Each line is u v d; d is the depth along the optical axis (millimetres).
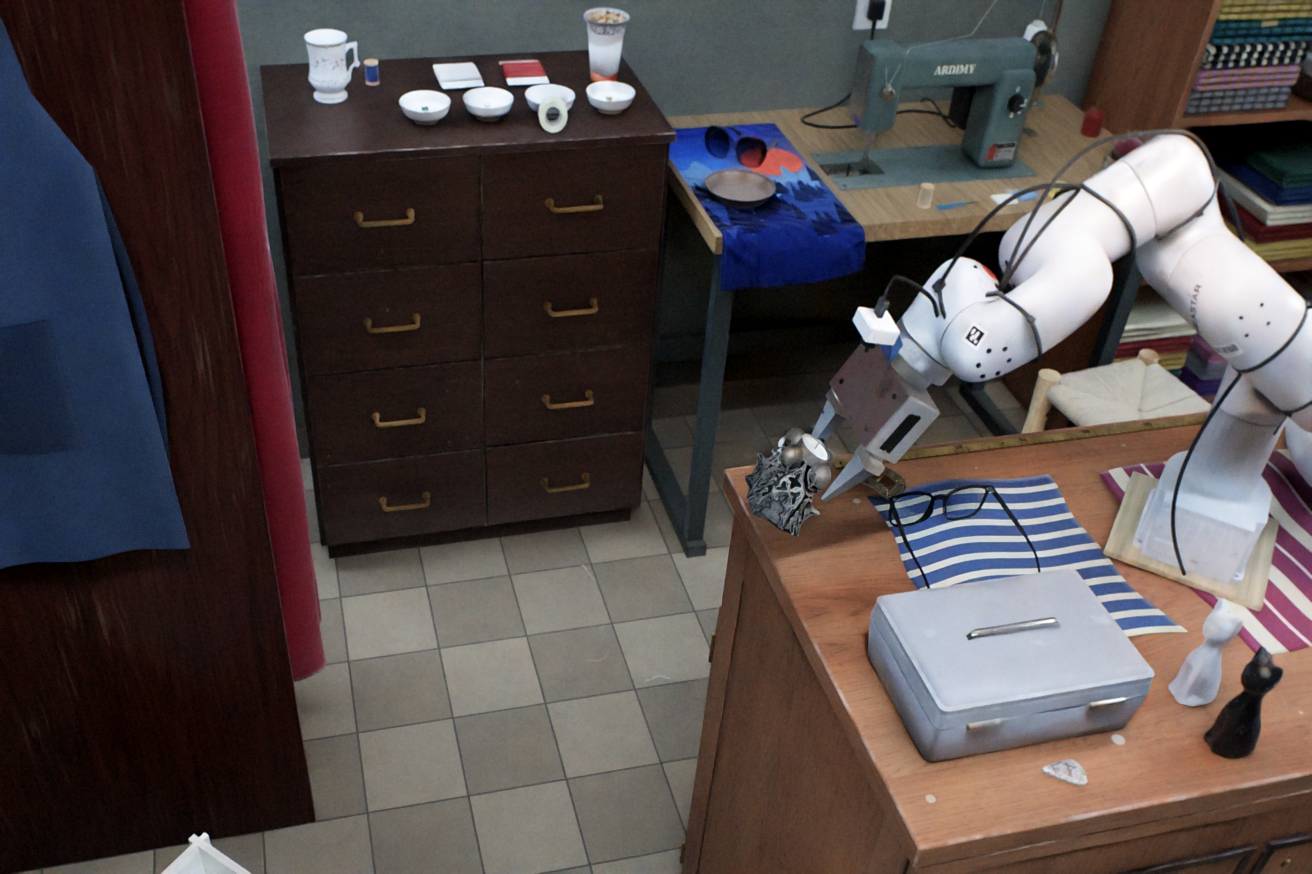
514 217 2333
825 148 2637
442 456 2640
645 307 2526
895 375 1246
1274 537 1494
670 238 2936
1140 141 2629
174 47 1382
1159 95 2705
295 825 2259
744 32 2663
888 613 1261
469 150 2227
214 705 2024
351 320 2387
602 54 2404
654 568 2822
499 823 2280
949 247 3143
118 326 1516
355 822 2269
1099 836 1212
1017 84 2470
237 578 1871
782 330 3086
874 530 1490
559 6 2536
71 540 1695
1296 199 2920
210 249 1538
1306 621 1398
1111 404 2596
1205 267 1151
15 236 1427
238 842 2227
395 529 2734
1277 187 2901
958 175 2557
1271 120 2735
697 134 2662
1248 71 2659
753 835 1664
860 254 2370
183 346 1611
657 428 3232
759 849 1646
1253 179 2964
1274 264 3009
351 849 2225
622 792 2344
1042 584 1296
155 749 2055
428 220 2295
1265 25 2604
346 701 2487
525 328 2490
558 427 2664
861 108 2453
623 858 2234
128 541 1731
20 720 1946
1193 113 2701
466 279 2390
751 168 2544
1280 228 2961
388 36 2494
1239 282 1125
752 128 2699
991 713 1184
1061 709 1208
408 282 2365
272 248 2717
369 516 2694
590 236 2395
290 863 2198
